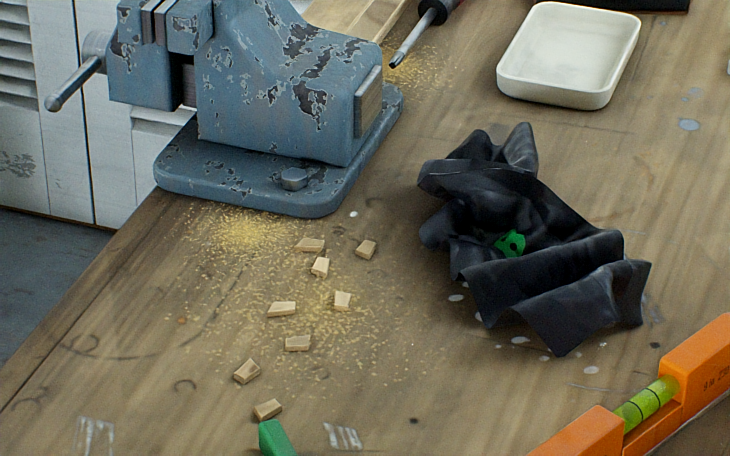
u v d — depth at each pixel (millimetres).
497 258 1047
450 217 1066
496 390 963
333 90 1104
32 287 2568
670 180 1152
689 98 1246
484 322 1009
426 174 1112
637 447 901
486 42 1315
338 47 1149
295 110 1117
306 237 1087
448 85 1257
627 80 1267
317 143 1125
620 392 963
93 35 1184
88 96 2560
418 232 1095
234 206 1116
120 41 1094
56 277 2590
